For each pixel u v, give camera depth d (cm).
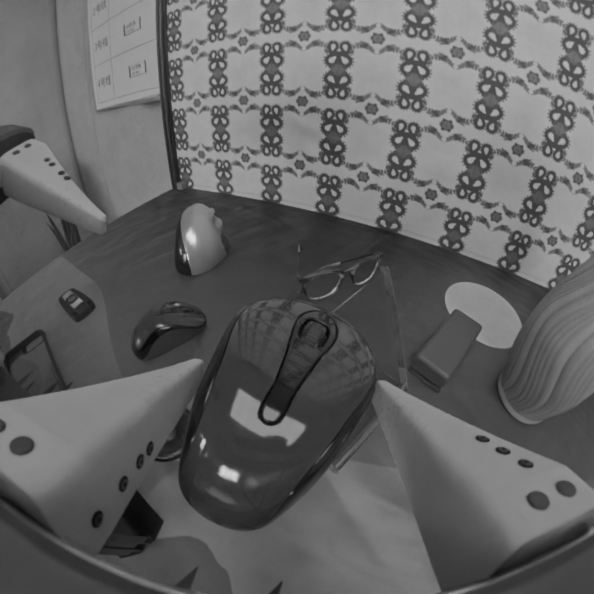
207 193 64.7
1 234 98.1
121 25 60.6
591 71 15.8
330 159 48.6
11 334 29.0
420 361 26.2
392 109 37.9
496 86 27.1
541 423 21.3
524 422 21.6
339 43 33.9
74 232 119.2
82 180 135.9
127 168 108.7
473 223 42.6
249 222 52.7
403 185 45.3
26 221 111.1
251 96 46.5
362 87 37.6
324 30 33.1
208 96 49.7
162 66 46.2
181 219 39.6
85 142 113.1
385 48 31.6
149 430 5.3
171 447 16.9
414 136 39.1
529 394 19.5
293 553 15.2
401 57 31.5
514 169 33.3
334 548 15.4
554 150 27.4
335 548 15.4
